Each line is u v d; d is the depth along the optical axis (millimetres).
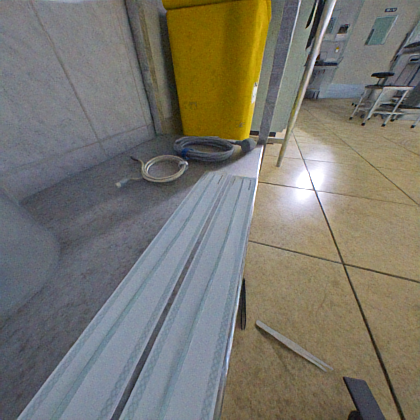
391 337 315
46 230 207
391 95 1980
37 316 131
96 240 193
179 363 108
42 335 121
